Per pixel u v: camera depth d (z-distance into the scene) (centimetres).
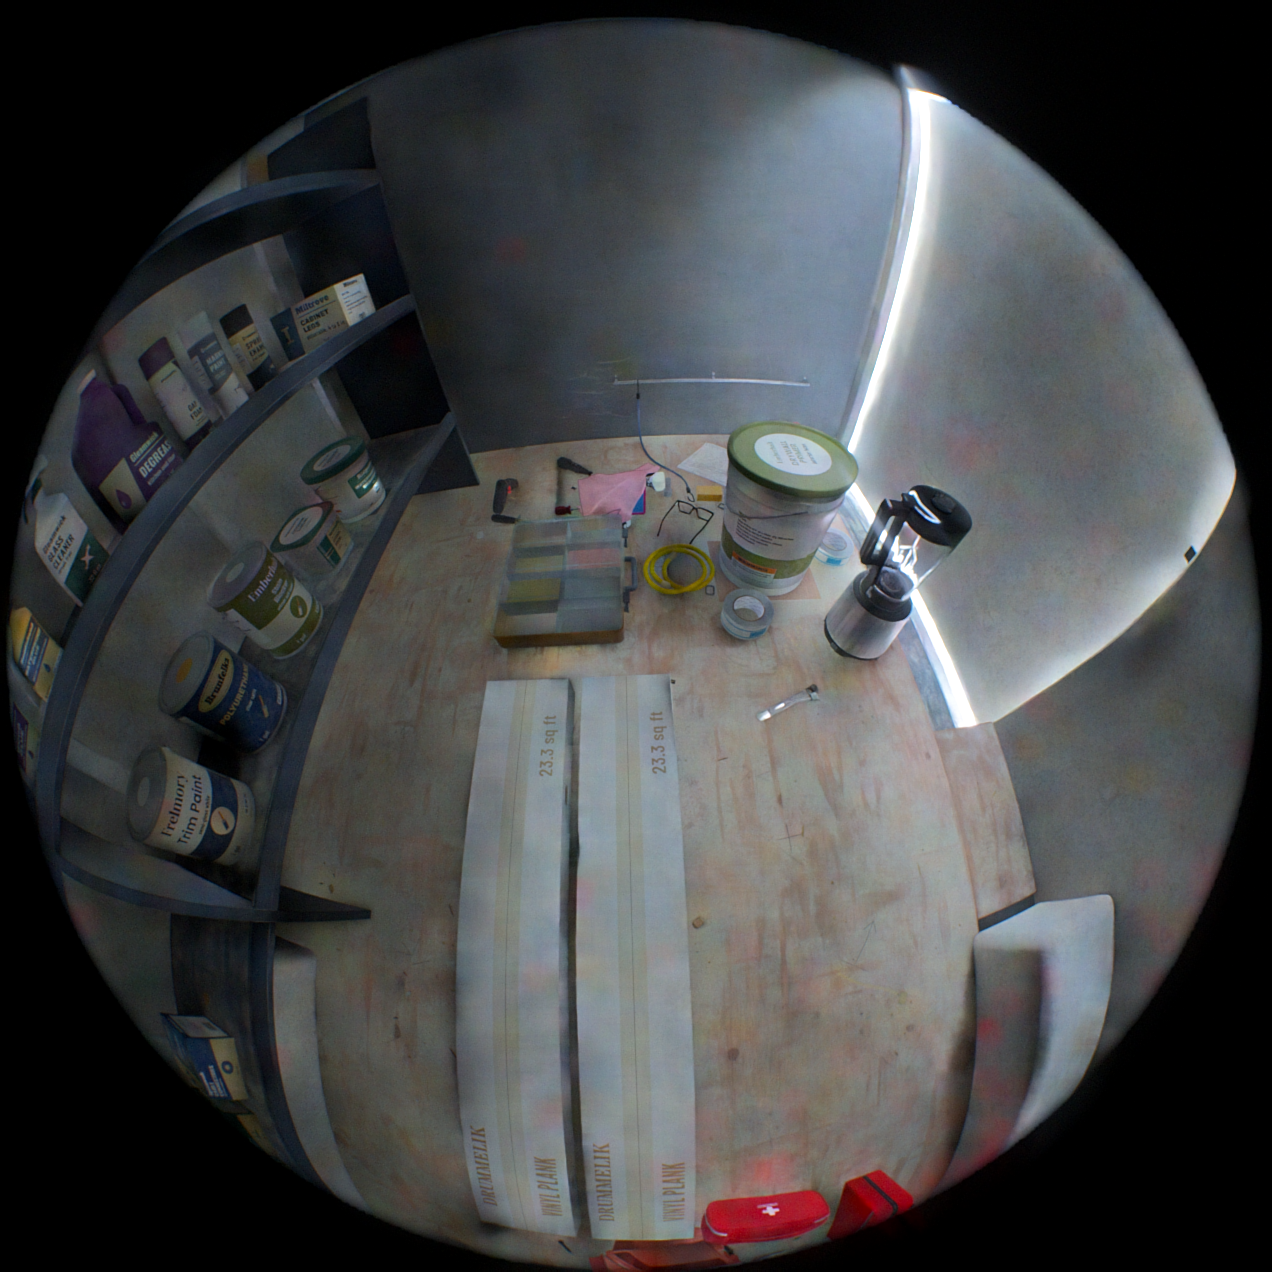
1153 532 32.9
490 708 78.9
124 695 37.2
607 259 91.3
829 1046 46.4
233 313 35.7
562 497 128.5
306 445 87.2
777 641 93.5
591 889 59.8
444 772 79.3
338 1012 49.4
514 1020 47.5
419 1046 47.9
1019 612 73.1
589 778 70.4
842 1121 36.1
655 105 46.9
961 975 48.7
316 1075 37.3
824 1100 39.9
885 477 125.9
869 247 79.5
